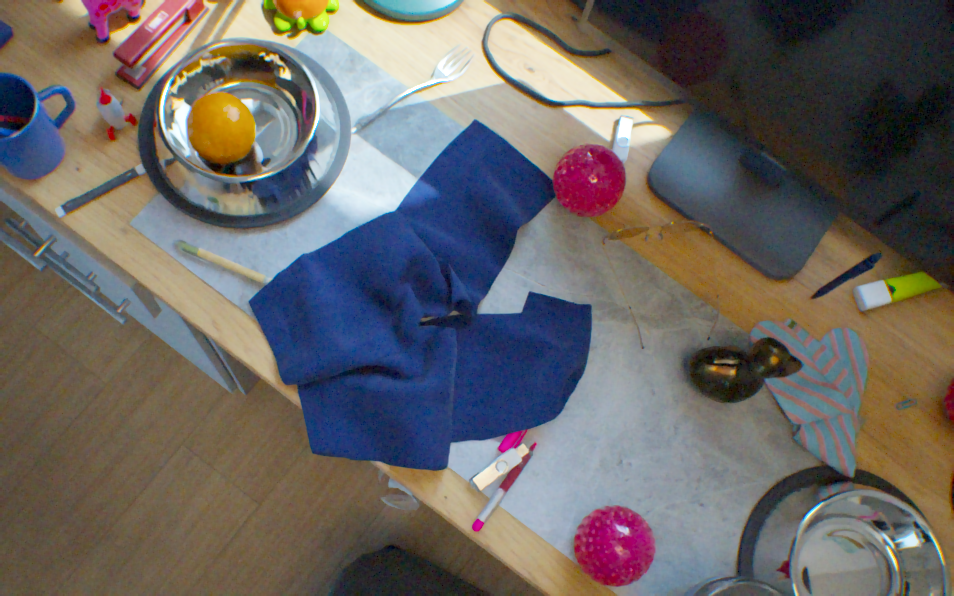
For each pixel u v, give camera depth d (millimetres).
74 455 1636
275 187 958
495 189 1003
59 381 1666
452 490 936
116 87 1016
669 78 940
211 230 982
